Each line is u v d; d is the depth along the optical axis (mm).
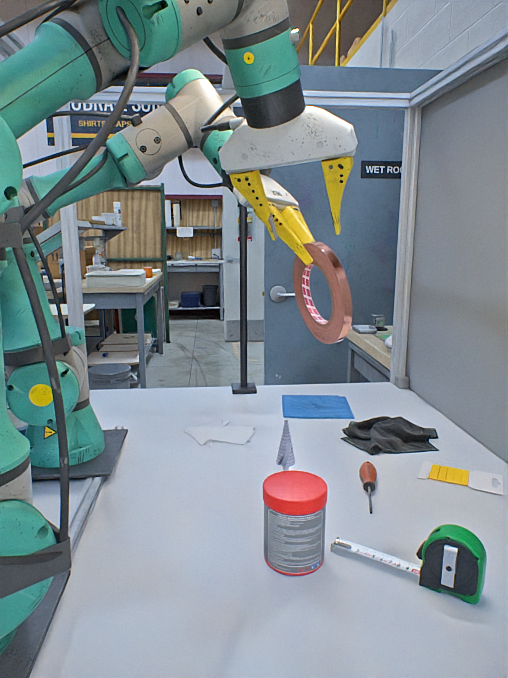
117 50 407
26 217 291
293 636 494
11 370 664
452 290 1050
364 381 2643
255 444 944
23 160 7704
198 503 737
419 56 2942
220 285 7551
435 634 496
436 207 1116
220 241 8168
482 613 523
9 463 316
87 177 620
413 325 1253
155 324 5585
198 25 373
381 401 1187
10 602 315
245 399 1202
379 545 638
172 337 6484
